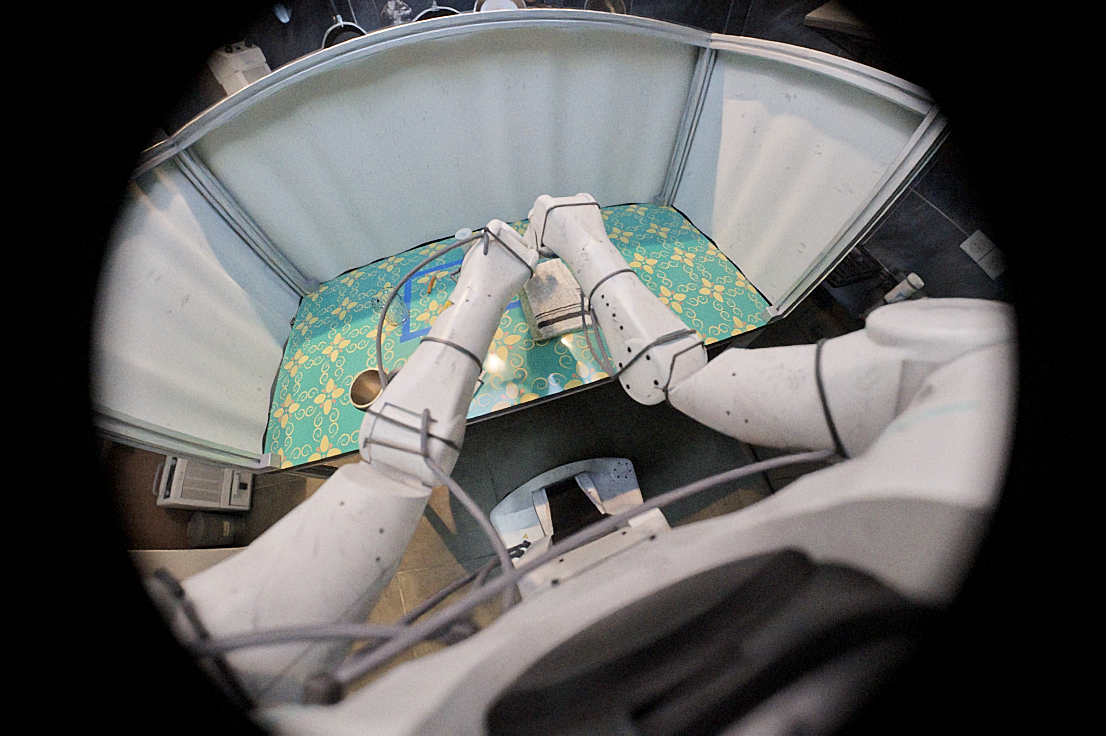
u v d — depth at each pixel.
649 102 0.611
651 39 0.442
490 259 0.324
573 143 0.699
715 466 1.169
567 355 0.601
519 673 0.055
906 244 0.547
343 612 0.094
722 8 0.604
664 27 0.389
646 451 1.227
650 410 1.332
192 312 0.342
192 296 0.342
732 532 0.086
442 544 1.025
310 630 0.059
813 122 0.350
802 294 0.536
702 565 0.090
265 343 0.568
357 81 0.373
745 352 0.208
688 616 0.055
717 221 0.783
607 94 0.569
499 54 0.426
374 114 0.455
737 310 0.667
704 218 0.826
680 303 0.678
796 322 0.752
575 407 1.352
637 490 0.807
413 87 0.434
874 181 0.295
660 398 0.277
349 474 0.172
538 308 0.632
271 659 0.051
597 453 1.232
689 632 0.052
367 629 0.071
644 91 0.578
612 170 0.809
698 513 1.065
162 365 0.263
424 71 0.410
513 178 0.744
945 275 0.440
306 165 0.472
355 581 0.111
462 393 0.261
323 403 0.548
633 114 0.641
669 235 0.844
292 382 0.580
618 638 0.059
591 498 0.599
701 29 0.704
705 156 0.706
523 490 0.861
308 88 0.329
